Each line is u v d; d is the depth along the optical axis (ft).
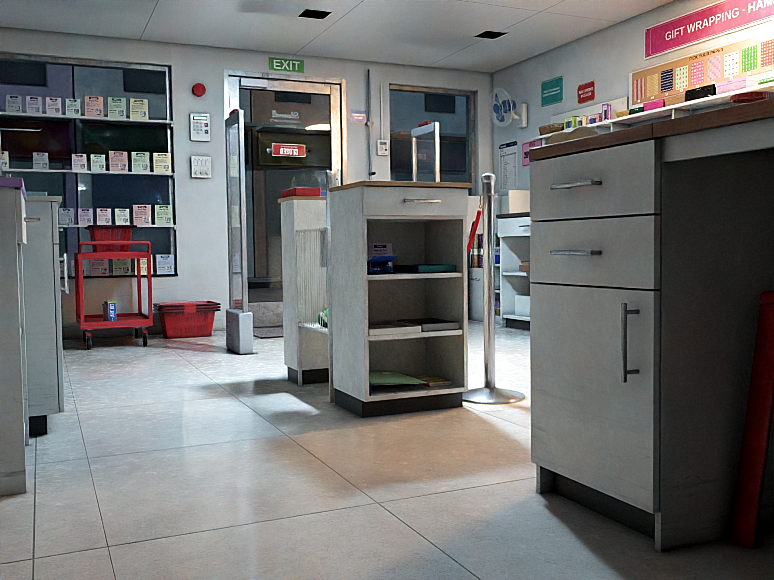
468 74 23.024
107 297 19.102
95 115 18.761
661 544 5.342
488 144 23.411
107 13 17.015
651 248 5.233
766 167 5.605
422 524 5.946
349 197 9.786
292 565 5.210
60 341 9.071
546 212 6.301
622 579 4.923
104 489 6.926
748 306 5.590
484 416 9.680
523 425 9.168
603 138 5.638
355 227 9.635
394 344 10.898
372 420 9.541
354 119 21.577
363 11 17.121
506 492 6.689
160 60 19.380
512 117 21.315
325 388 11.758
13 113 18.025
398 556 5.337
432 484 6.942
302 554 5.395
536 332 6.486
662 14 16.968
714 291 5.446
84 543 5.653
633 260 5.396
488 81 23.317
